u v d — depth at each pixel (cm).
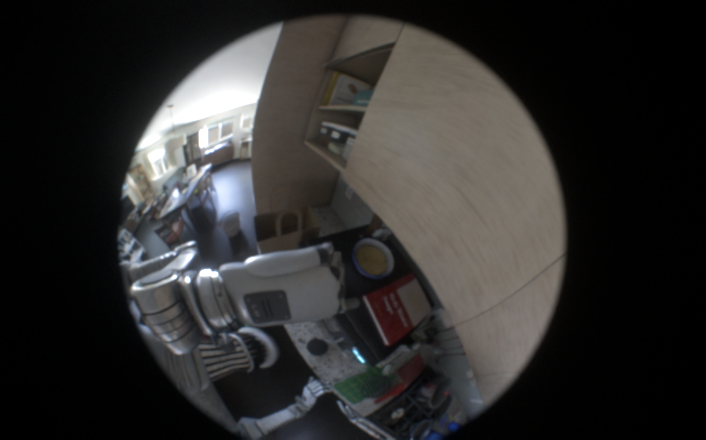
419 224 21.6
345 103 37.8
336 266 14.0
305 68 16.3
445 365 33.1
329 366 40.0
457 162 11.7
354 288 41.2
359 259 43.3
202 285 5.1
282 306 9.8
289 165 66.2
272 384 52.4
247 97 99.4
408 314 36.3
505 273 6.6
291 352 94.2
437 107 8.5
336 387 30.7
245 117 212.8
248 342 50.7
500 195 6.6
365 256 44.5
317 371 36.6
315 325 53.7
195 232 125.4
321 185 91.4
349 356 34.0
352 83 27.1
